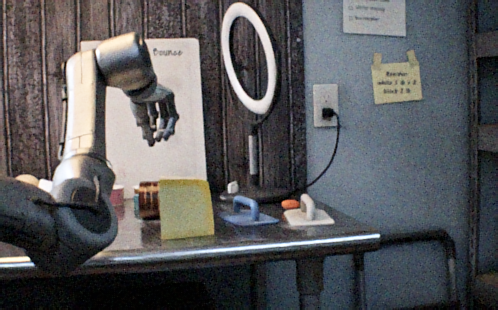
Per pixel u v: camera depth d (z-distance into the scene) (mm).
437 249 1818
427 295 1825
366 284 1775
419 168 1781
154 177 1546
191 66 1588
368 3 1702
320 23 1678
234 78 1543
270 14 1642
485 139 1717
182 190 1082
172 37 1589
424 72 1760
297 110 1681
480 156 1800
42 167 1543
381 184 1758
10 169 1526
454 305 1774
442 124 1786
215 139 1635
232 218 1227
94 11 1540
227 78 1577
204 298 1484
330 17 1683
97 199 765
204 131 1627
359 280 1722
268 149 1671
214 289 1676
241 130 1649
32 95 1522
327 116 1666
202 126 1582
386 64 1730
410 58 1744
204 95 1619
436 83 1771
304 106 1684
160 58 1572
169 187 1073
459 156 1808
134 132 1544
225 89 1631
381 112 1739
